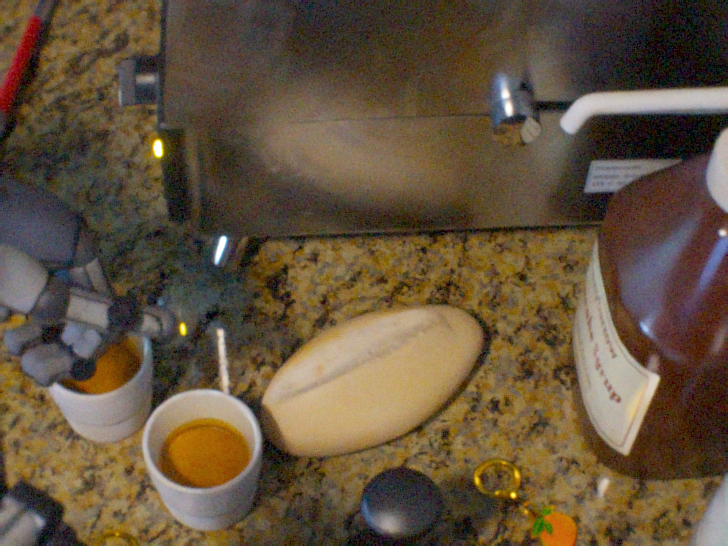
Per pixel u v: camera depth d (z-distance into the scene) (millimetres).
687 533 743
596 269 717
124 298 599
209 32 653
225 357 803
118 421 739
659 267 653
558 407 790
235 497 698
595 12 673
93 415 726
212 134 718
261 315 822
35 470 751
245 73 679
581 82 716
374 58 678
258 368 799
